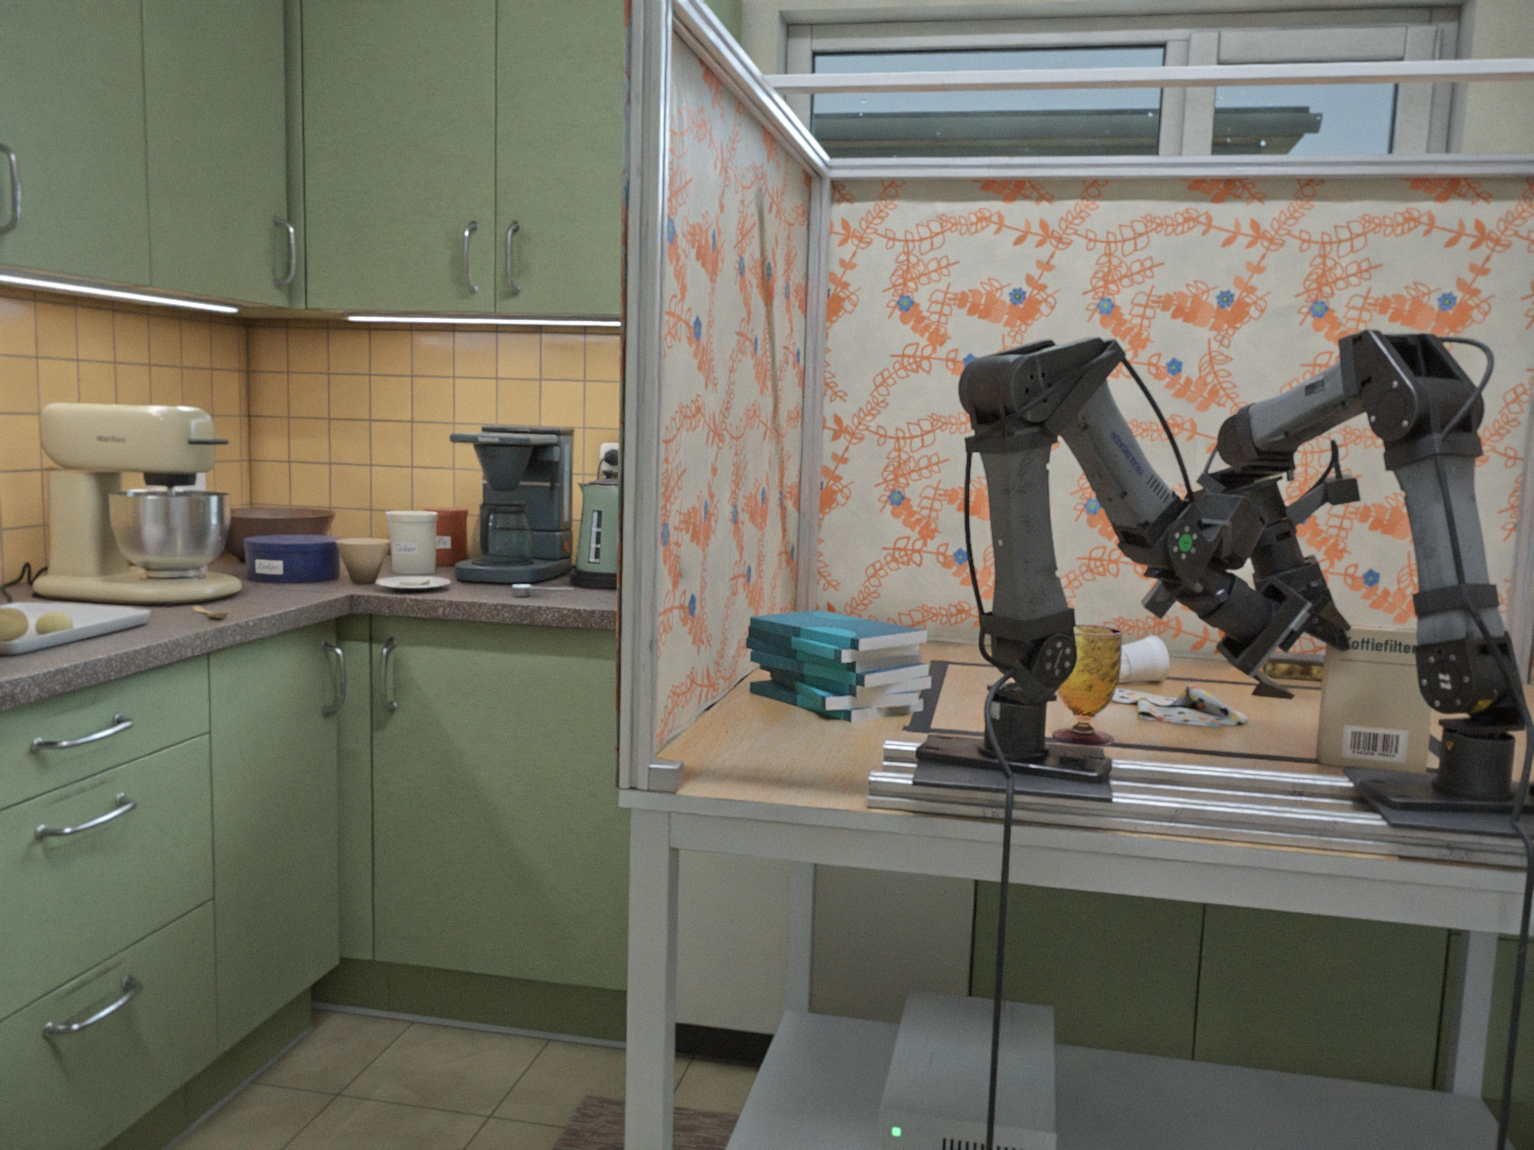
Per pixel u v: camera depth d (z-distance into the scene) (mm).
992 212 2114
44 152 2057
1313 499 1455
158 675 2016
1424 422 1230
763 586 1950
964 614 2204
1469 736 1205
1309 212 2020
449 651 2516
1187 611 2134
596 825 2499
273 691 2328
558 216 2624
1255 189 2031
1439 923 1163
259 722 2290
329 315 2944
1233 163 2005
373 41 2657
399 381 3084
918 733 1564
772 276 1891
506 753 2518
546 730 2496
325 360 3115
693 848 1299
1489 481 2015
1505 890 1139
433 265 2690
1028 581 1251
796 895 2267
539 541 2837
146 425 2286
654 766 1288
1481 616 1205
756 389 1841
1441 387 1239
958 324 2149
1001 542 1264
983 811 1237
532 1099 2411
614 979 2531
